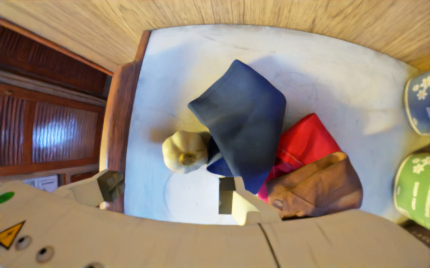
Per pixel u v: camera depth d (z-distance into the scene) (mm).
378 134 126
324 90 145
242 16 155
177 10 156
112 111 163
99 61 320
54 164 719
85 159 980
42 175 641
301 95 151
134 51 272
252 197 66
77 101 854
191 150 140
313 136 124
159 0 139
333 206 114
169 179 180
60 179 804
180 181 176
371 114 129
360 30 112
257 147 124
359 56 133
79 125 902
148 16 168
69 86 830
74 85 858
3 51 342
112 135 166
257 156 124
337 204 113
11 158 444
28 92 508
